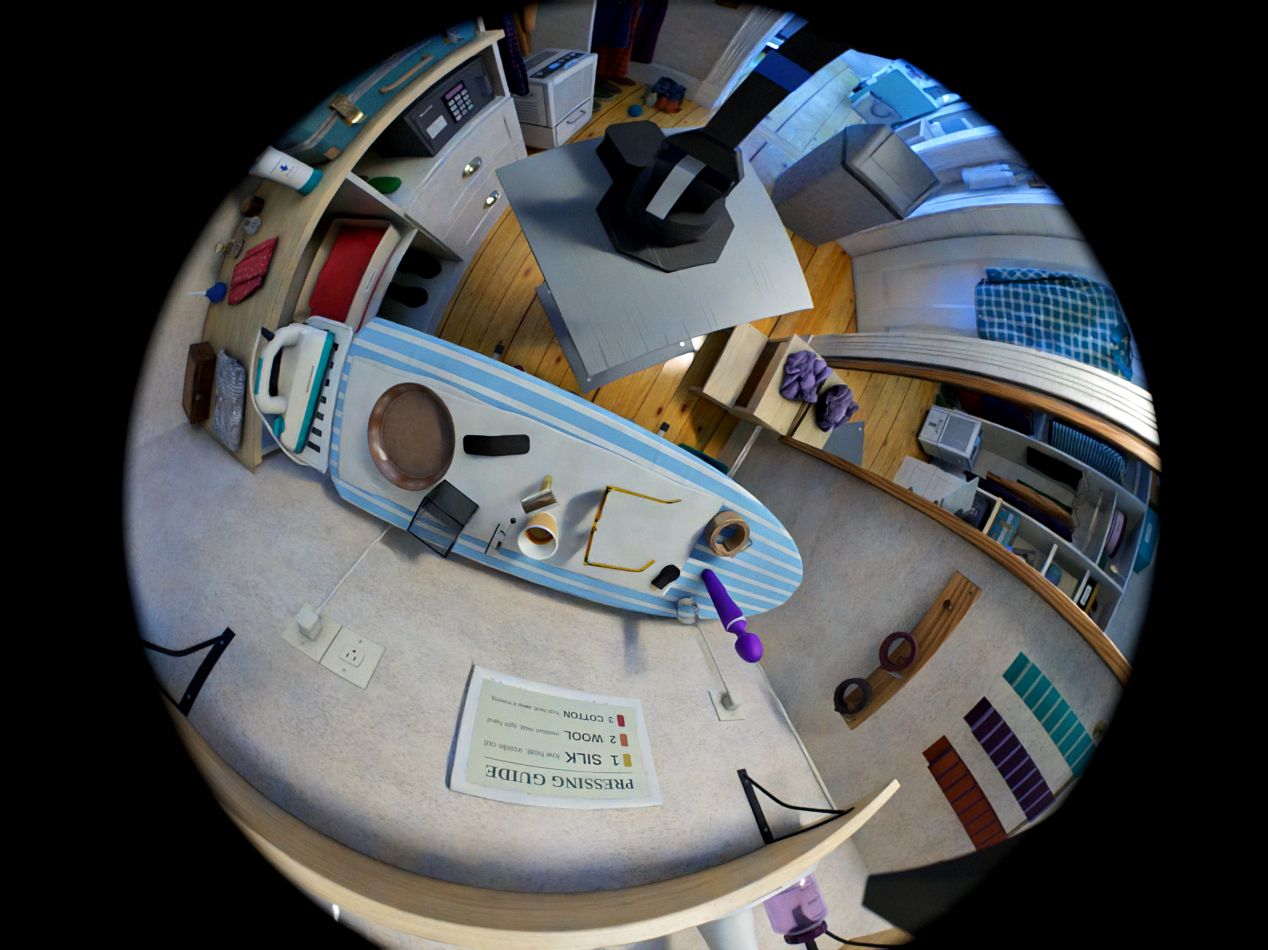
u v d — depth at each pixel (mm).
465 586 516
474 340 1022
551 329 1072
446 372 356
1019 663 146
